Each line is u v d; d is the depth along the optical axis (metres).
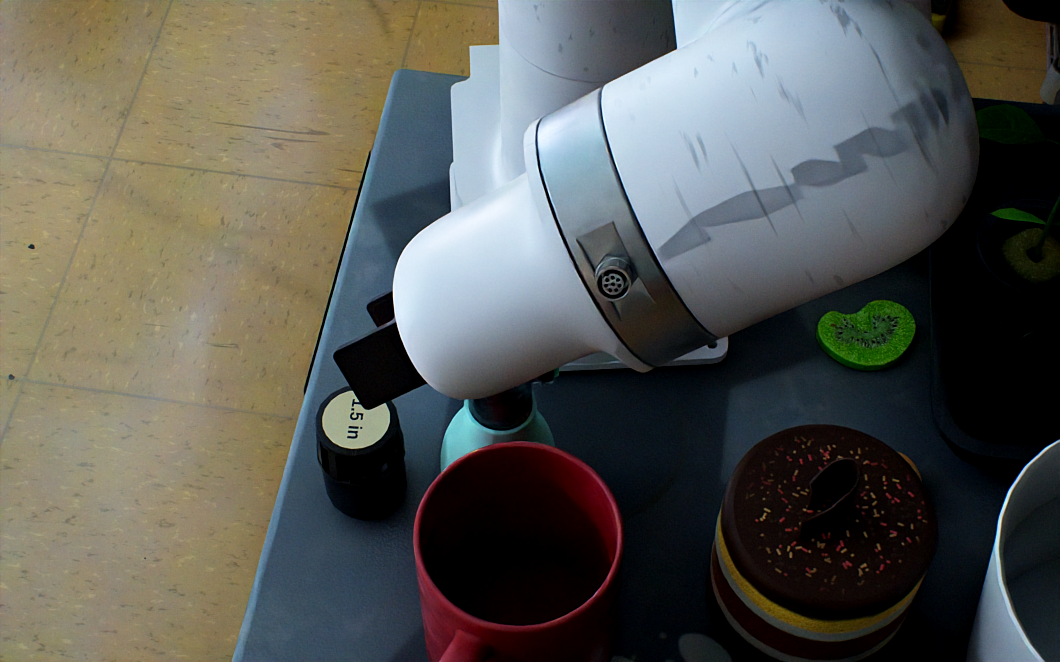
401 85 0.894
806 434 0.680
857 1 0.418
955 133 0.417
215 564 1.622
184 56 2.000
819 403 0.779
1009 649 0.614
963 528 0.742
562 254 0.434
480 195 0.751
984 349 0.791
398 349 0.470
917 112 0.410
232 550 1.630
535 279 0.439
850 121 0.409
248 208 1.869
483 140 0.769
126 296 1.802
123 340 1.770
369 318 0.809
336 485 0.720
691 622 0.718
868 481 0.668
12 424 1.713
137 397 1.730
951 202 0.422
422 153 0.867
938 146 0.414
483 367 0.452
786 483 0.668
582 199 0.433
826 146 0.411
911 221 0.420
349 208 1.868
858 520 0.658
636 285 0.435
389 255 0.830
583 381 0.787
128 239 1.846
